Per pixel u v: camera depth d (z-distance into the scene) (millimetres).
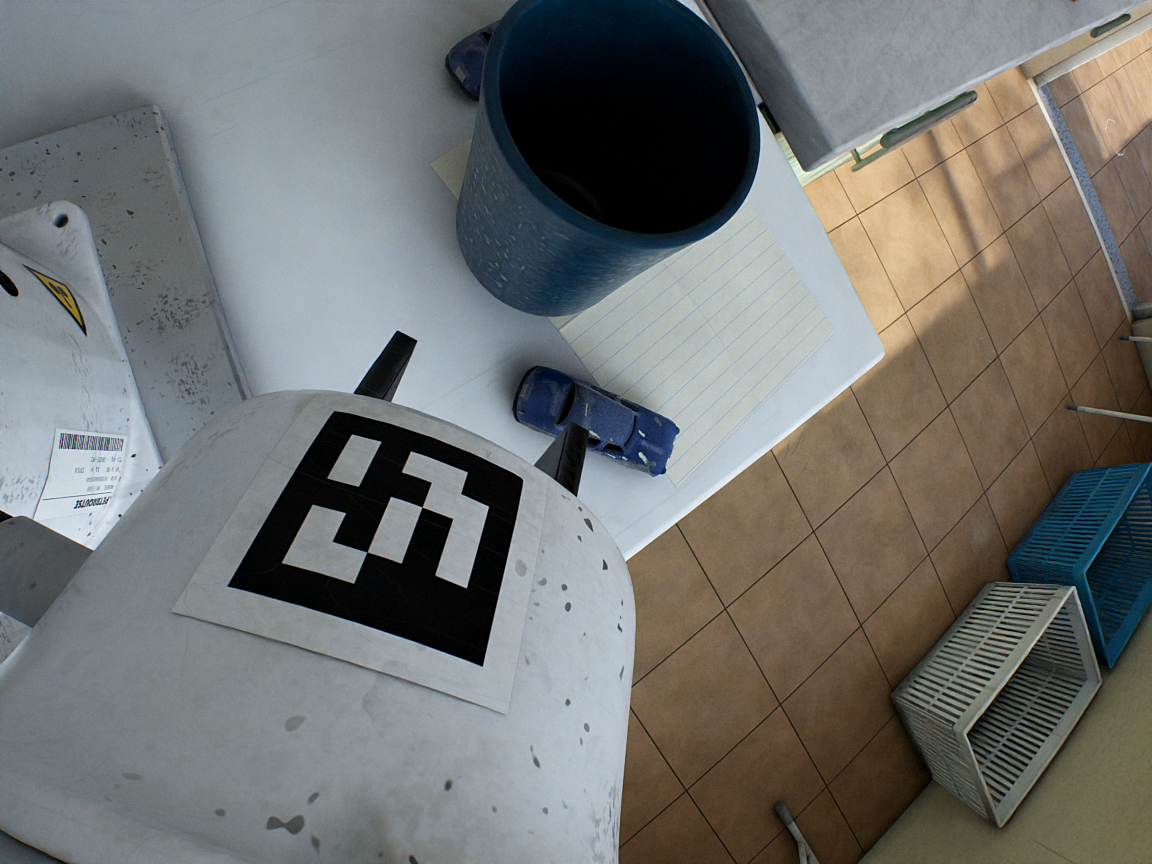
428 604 54
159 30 192
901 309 1437
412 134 223
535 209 134
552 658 60
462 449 70
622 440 222
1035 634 1221
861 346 291
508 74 149
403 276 219
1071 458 1670
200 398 183
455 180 227
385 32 221
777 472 1280
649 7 144
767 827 1230
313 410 67
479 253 191
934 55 315
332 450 62
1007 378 1573
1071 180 1781
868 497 1364
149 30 191
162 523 54
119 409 162
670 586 1180
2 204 163
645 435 230
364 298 214
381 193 218
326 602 50
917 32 312
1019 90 1715
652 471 233
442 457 67
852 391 1366
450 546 59
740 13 281
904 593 1391
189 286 183
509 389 230
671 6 143
